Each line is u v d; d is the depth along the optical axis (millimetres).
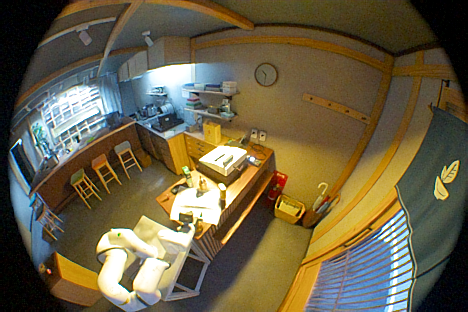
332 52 749
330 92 959
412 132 322
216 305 855
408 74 272
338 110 982
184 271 1138
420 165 211
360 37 496
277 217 1847
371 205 603
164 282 455
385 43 336
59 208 944
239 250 1437
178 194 1005
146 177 2289
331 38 675
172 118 2241
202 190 1026
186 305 797
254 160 1370
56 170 854
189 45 1414
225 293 986
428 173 154
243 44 1125
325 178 1406
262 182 1498
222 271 1203
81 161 1498
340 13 338
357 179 975
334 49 714
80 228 1025
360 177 926
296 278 1107
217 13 595
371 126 847
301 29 764
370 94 731
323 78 929
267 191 2072
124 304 139
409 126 350
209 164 1129
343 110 953
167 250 463
